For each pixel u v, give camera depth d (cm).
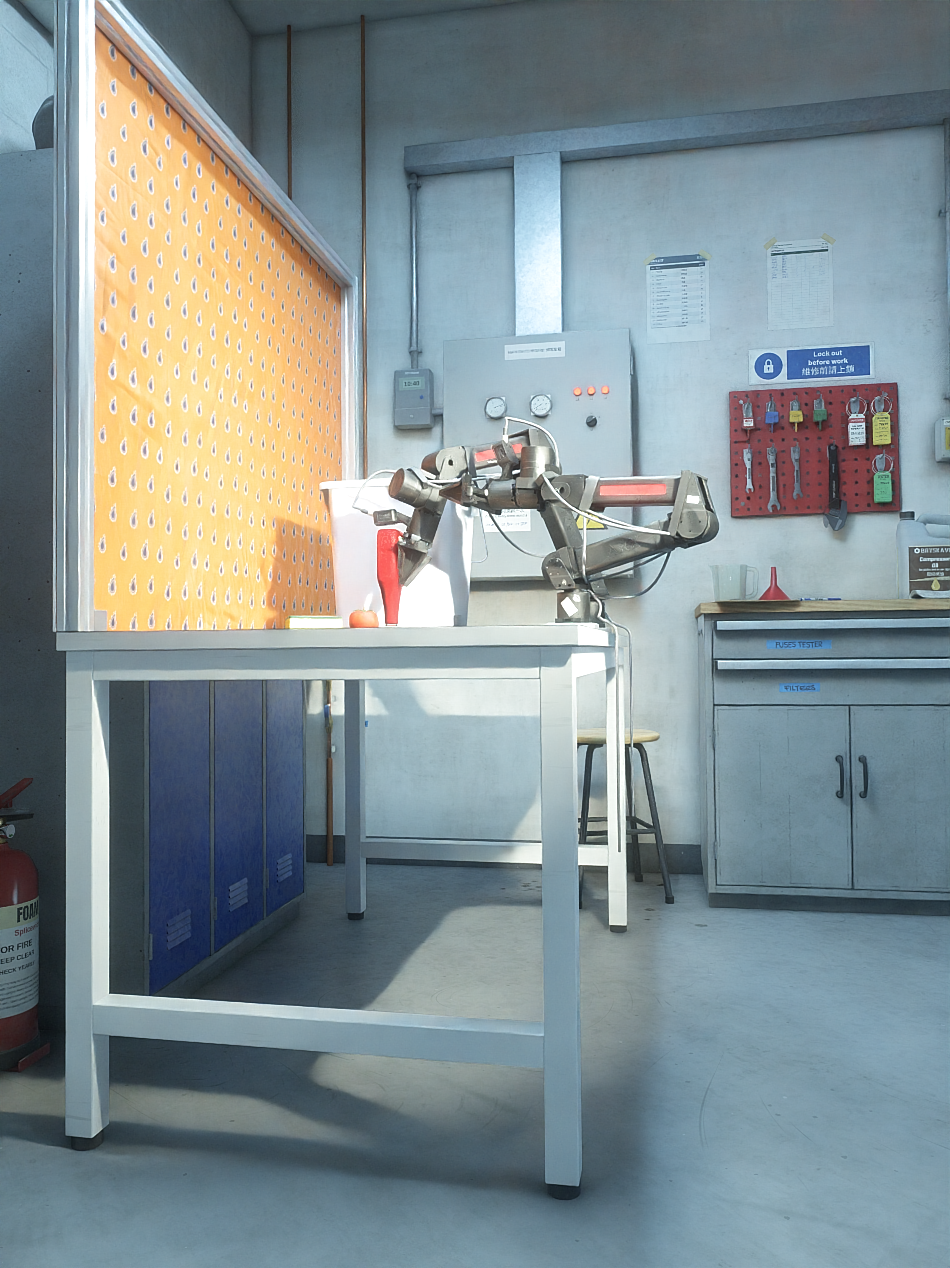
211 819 221.9
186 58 310.9
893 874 272.7
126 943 193.0
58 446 150.7
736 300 328.2
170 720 203.9
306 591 251.9
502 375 322.7
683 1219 128.9
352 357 280.0
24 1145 150.0
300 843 276.4
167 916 201.5
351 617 182.5
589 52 339.2
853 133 322.6
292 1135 152.3
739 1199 133.5
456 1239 125.0
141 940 192.4
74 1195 136.0
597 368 317.1
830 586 320.5
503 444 185.9
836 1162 142.8
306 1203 133.5
